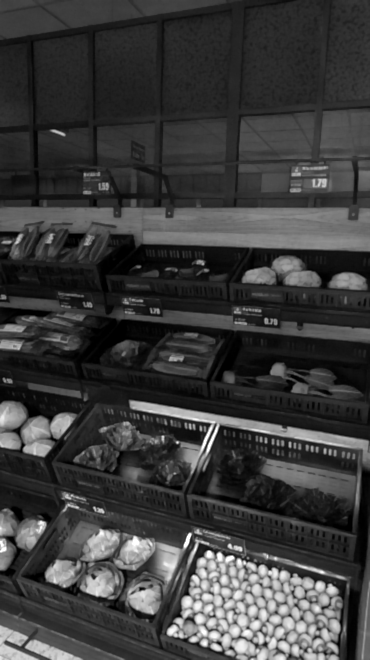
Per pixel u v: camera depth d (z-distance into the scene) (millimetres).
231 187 2327
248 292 1958
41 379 2189
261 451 2004
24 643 1742
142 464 2066
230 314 2017
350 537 1508
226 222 2344
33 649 1831
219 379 1923
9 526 2064
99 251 2233
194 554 1837
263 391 1766
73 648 1760
